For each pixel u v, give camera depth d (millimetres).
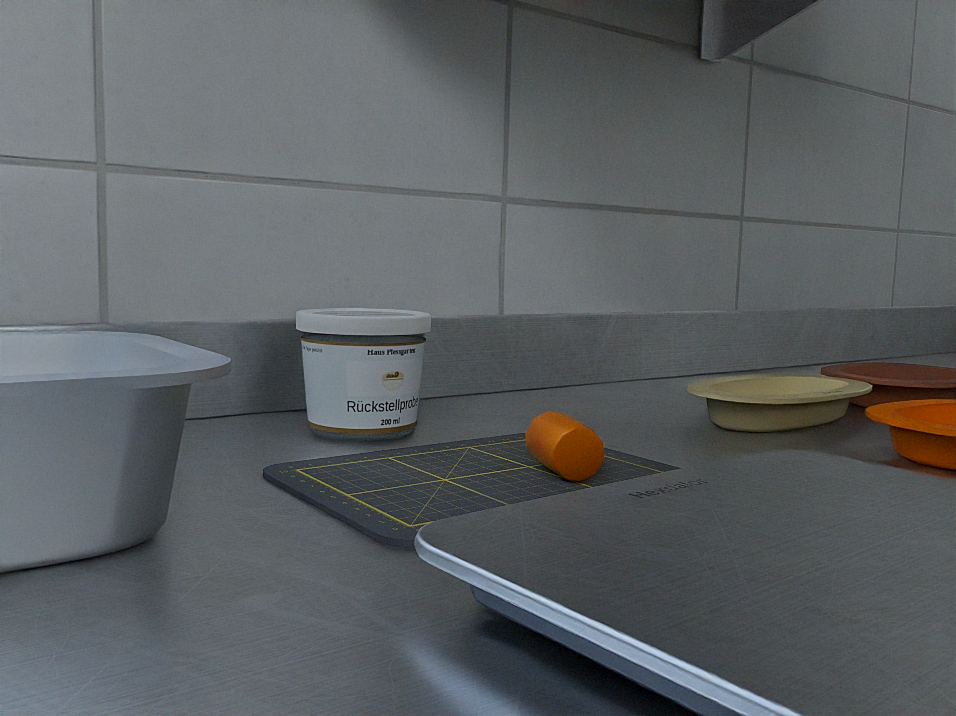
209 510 349
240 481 394
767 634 194
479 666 222
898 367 725
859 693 168
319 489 374
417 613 254
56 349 387
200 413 537
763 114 863
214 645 230
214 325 536
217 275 554
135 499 291
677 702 196
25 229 487
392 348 479
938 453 452
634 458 450
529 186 697
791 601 214
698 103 805
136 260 524
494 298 688
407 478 397
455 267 663
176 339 523
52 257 496
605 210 750
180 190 535
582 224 735
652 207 784
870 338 990
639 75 756
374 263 621
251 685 209
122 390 278
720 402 545
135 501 291
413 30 619
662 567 235
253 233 565
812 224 933
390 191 622
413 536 315
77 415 272
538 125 696
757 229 877
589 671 221
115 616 246
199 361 306
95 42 497
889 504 304
